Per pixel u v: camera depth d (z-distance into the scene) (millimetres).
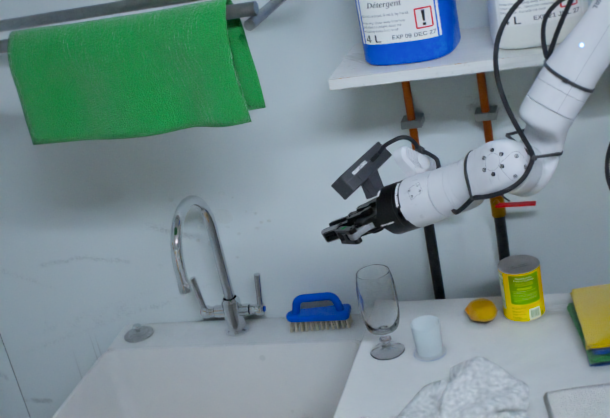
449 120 1900
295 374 2094
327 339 2054
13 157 2197
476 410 1478
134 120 1574
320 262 2108
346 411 1661
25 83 1600
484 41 1663
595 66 1235
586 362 1652
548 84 1254
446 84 1872
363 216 1466
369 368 1769
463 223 1984
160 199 2144
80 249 2257
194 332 2199
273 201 2075
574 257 1954
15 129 2164
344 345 2035
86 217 2215
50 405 2487
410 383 1699
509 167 1265
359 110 1939
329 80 1640
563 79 1238
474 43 1664
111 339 2345
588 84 1246
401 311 1936
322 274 2119
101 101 1580
